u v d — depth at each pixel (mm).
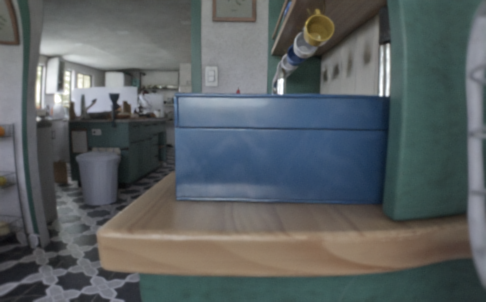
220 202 228
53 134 4961
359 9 680
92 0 2773
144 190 3615
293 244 170
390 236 170
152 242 170
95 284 1519
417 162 180
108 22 3676
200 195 231
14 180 1746
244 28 1663
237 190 229
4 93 1705
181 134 225
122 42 4858
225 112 222
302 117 220
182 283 189
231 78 1698
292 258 171
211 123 223
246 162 226
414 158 180
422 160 180
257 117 221
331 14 736
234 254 171
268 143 223
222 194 230
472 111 118
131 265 172
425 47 171
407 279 190
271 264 171
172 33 4367
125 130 3557
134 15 3478
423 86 174
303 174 225
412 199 183
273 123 221
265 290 190
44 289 1351
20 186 1786
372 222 188
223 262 171
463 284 191
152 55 6033
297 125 221
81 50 5246
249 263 171
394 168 187
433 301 193
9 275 1473
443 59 171
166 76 8168
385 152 221
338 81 1036
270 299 191
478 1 167
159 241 170
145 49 5457
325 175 225
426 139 178
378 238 170
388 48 450
